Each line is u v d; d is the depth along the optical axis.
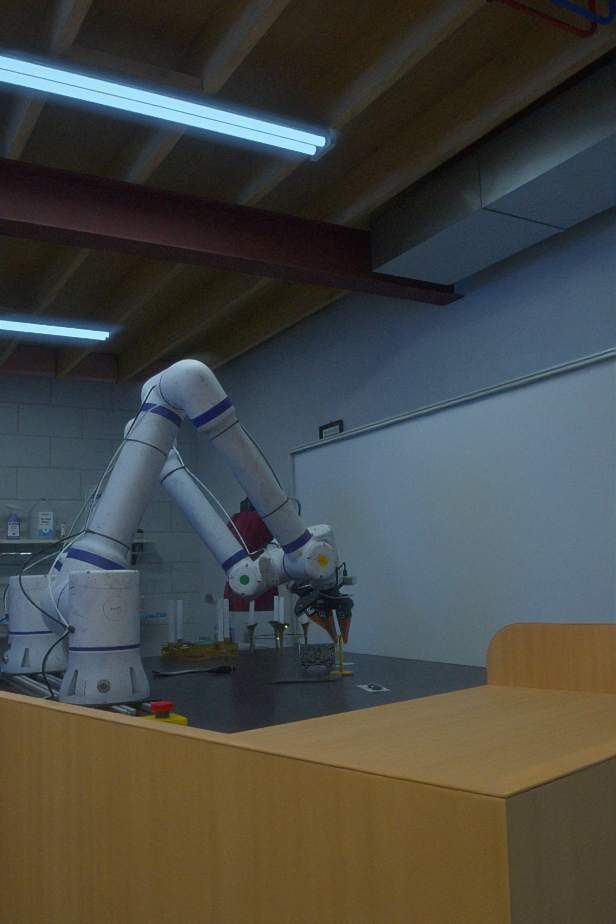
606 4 2.096
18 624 2.514
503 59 2.429
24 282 4.199
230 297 4.057
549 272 3.044
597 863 0.385
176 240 2.912
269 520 2.220
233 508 5.327
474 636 2.628
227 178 3.125
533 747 0.952
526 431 2.465
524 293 3.152
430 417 2.871
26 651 2.504
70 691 1.831
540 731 1.045
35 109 2.326
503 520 2.535
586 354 2.879
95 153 2.953
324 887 0.411
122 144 2.899
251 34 2.036
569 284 2.958
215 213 3.002
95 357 5.525
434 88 2.618
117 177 2.947
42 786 0.627
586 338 2.881
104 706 1.796
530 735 1.022
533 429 2.440
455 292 3.507
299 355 4.658
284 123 2.404
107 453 5.564
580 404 2.286
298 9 2.224
